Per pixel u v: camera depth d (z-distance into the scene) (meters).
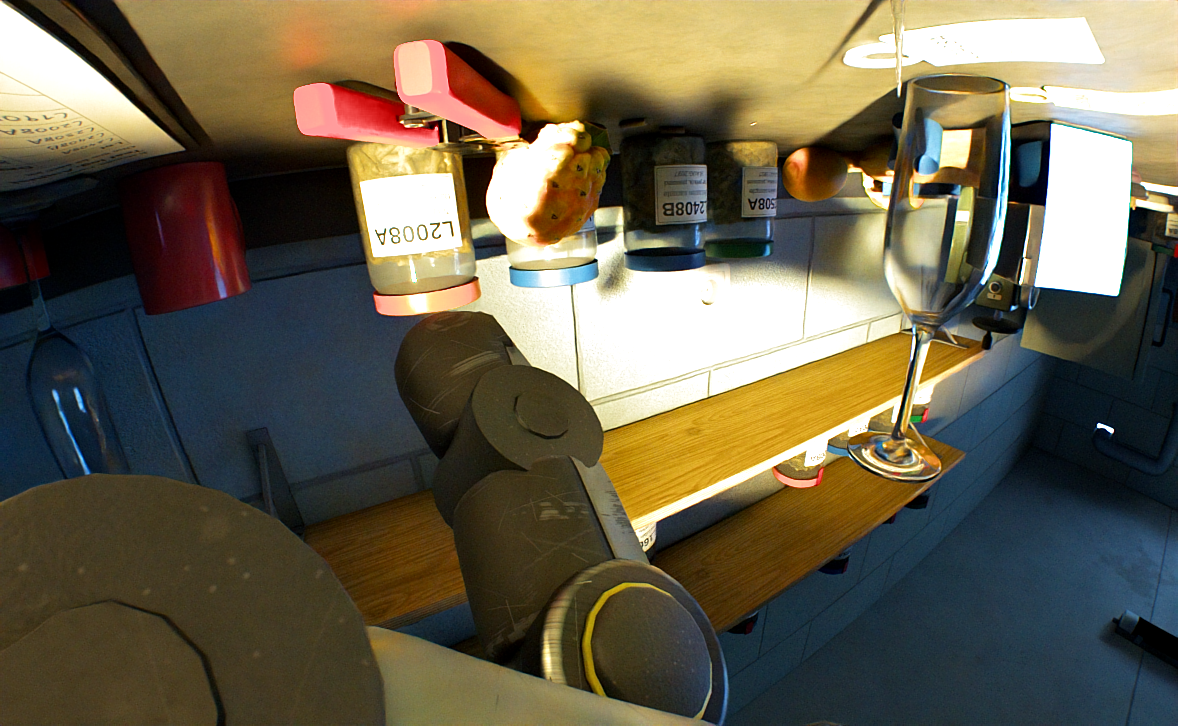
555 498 0.066
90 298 0.339
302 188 0.405
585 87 0.218
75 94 0.079
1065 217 0.243
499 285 0.553
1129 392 1.900
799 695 1.342
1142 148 0.224
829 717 1.255
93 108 0.093
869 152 0.442
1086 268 0.248
